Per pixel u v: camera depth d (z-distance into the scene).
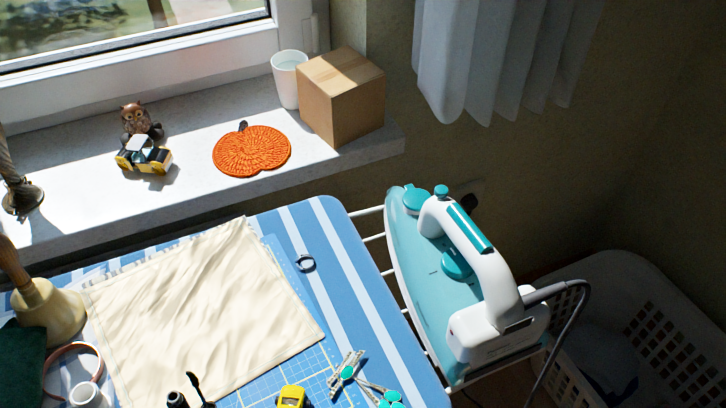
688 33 1.179
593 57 1.111
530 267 1.664
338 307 0.653
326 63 0.867
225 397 0.577
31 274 0.925
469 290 0.602
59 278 0.686
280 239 0.724
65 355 0.614
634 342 1.584
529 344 0.586
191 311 0.646
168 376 0.591
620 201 1.572
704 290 1.387
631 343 1.461
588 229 1.642
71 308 0.634
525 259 1.614
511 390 1.491
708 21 1.169
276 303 0.652
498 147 1.192
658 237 1.479
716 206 1.284
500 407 1.460
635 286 1.482
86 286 0.674
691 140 1.294
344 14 0.924
